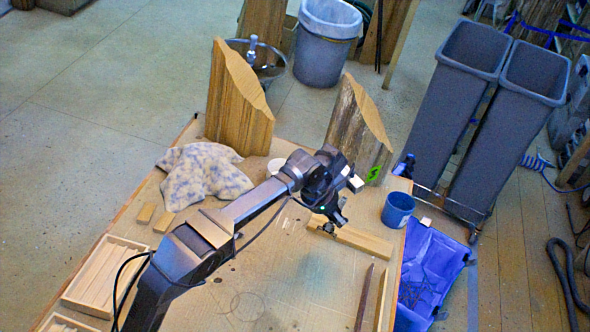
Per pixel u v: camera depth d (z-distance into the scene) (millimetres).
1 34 3376
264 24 3330
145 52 3549
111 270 1291
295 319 1306
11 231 2313
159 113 3107
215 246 884
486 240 2863
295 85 3626
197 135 1746
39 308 2080
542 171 3434
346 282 1420
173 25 3883
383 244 1524
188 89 3340
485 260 2751
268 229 1503
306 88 3626
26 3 3596
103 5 3891
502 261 2771
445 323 2408
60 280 2187
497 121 2412
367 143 1592
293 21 3855
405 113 3639
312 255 1465
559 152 3654
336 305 1360
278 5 3279
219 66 1568
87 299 1232
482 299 2555
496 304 2550
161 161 1577
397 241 1570
